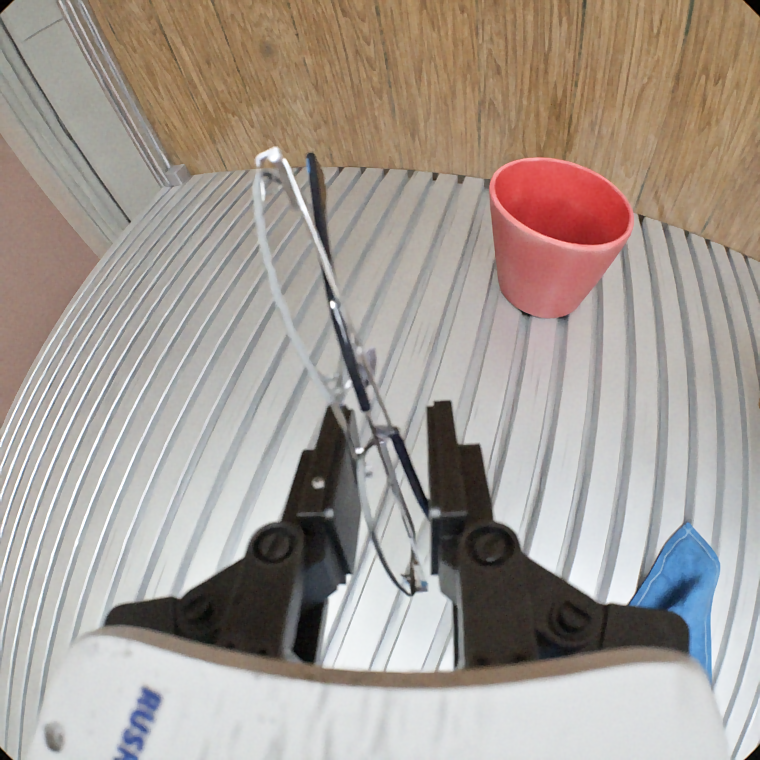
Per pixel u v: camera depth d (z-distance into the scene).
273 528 0.072
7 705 0.157
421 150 0.374
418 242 0.341
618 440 0.228
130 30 0.262
